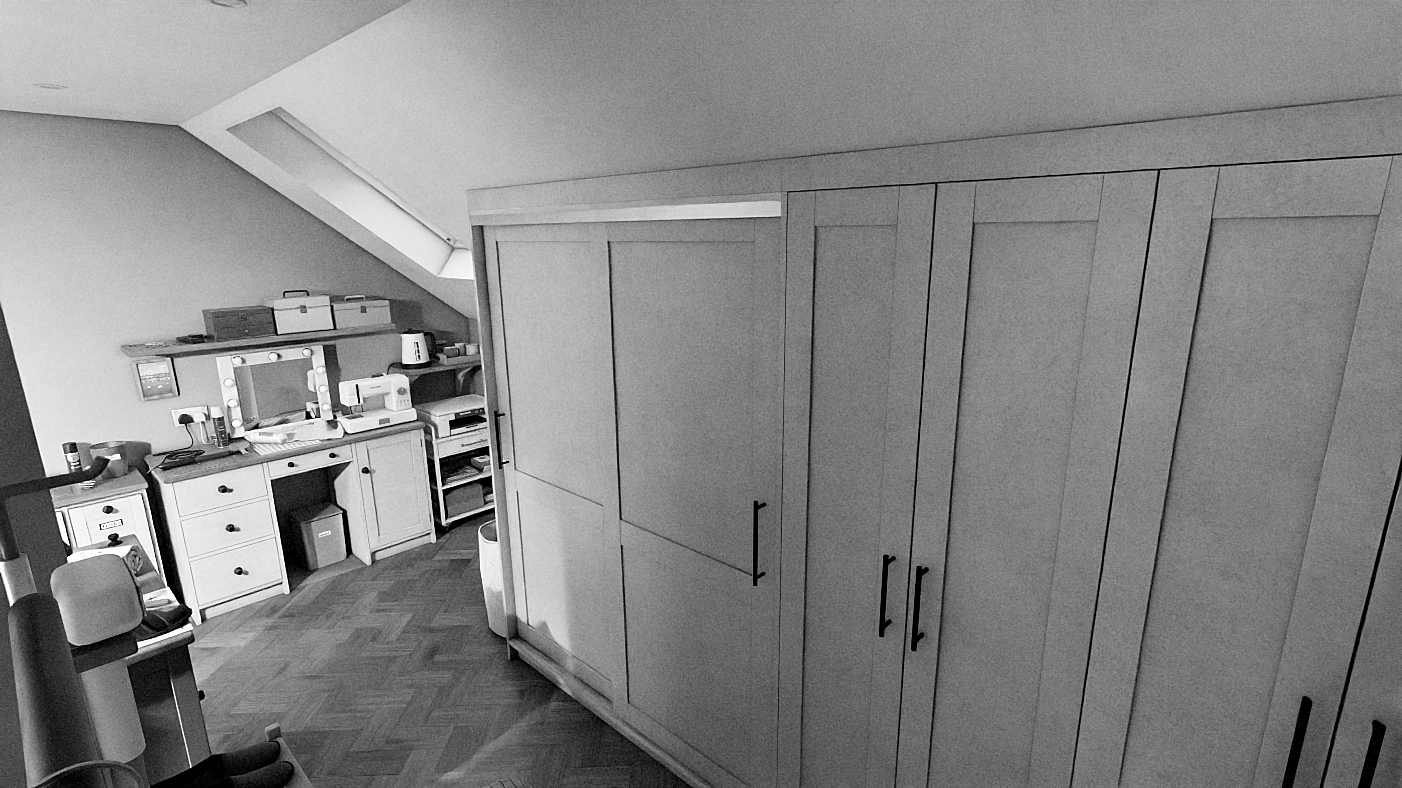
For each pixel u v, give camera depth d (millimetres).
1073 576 1252
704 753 2149
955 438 1363
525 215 2253
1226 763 1144
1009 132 1188
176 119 3113
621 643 2346
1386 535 951
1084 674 1271
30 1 1557
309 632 3174
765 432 1718
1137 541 1168
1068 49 1002
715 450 1865
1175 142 1034
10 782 847
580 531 2469
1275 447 1023
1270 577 1056
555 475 2517
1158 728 1207
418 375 4095
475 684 2792
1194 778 1182
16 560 641
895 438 1452
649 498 2104
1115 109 1060
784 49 1231
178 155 3294
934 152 1286
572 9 1371
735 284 1707
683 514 2007
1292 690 1057
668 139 1646
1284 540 1036
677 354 1899
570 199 2073
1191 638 1146
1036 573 1306
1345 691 1026
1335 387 965
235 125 3058
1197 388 1076
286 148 3215
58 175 3003
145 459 3337
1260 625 1076
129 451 3333
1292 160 953
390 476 3828
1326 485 985
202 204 3391
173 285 3357
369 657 2980
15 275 2954
